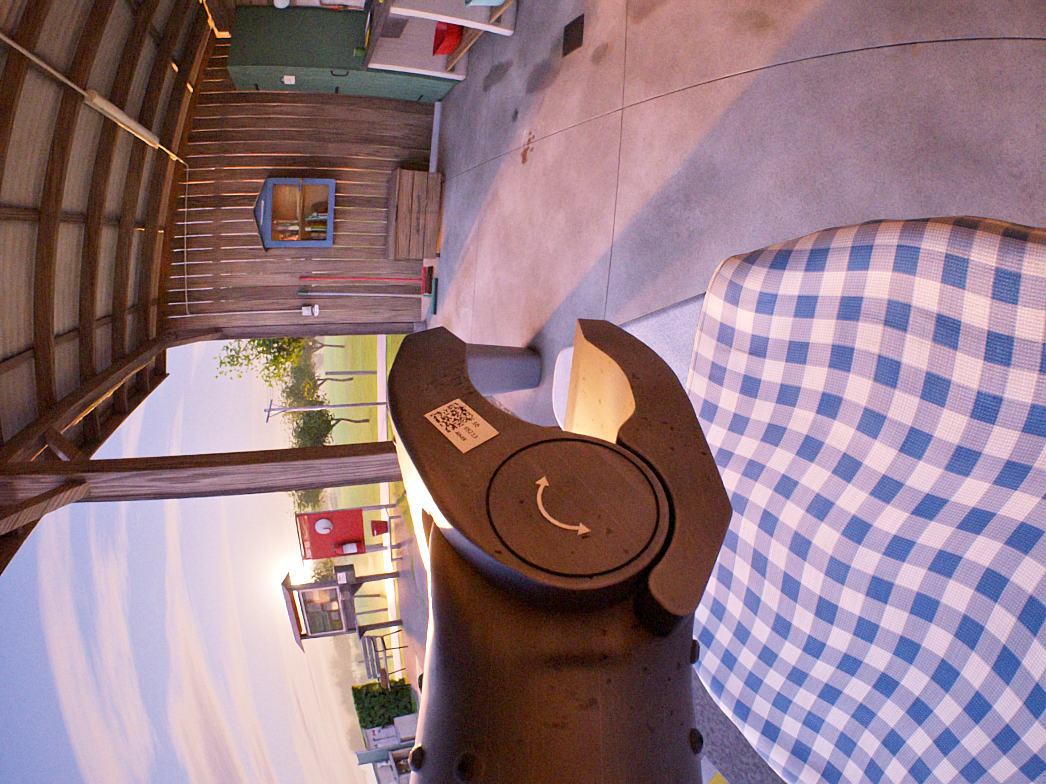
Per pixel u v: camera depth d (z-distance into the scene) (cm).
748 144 111.8
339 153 374.5
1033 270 11.2
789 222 104.4
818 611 23.2
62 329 190.3
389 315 443.4
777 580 26.4
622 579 8.0
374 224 409.8
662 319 36.7
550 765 6.0
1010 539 12.6
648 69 143.9
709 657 31.4
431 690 8.3
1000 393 13.6
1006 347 13.1
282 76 296.5
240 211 353.5
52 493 102.2
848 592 21.3
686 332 34.2
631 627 8.3
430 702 8.1
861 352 21.0
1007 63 39.4
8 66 74.4
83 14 111.3
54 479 107.6
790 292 24.8
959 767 11.5
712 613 31.8
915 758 14.3
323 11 271.9
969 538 14.8
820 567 23.4
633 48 148.9
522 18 230.2
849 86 78.1
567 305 213.2
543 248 230.6
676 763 6.3
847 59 75.9
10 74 76.5
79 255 195.9
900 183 73.3
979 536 14.2
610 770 5.9
